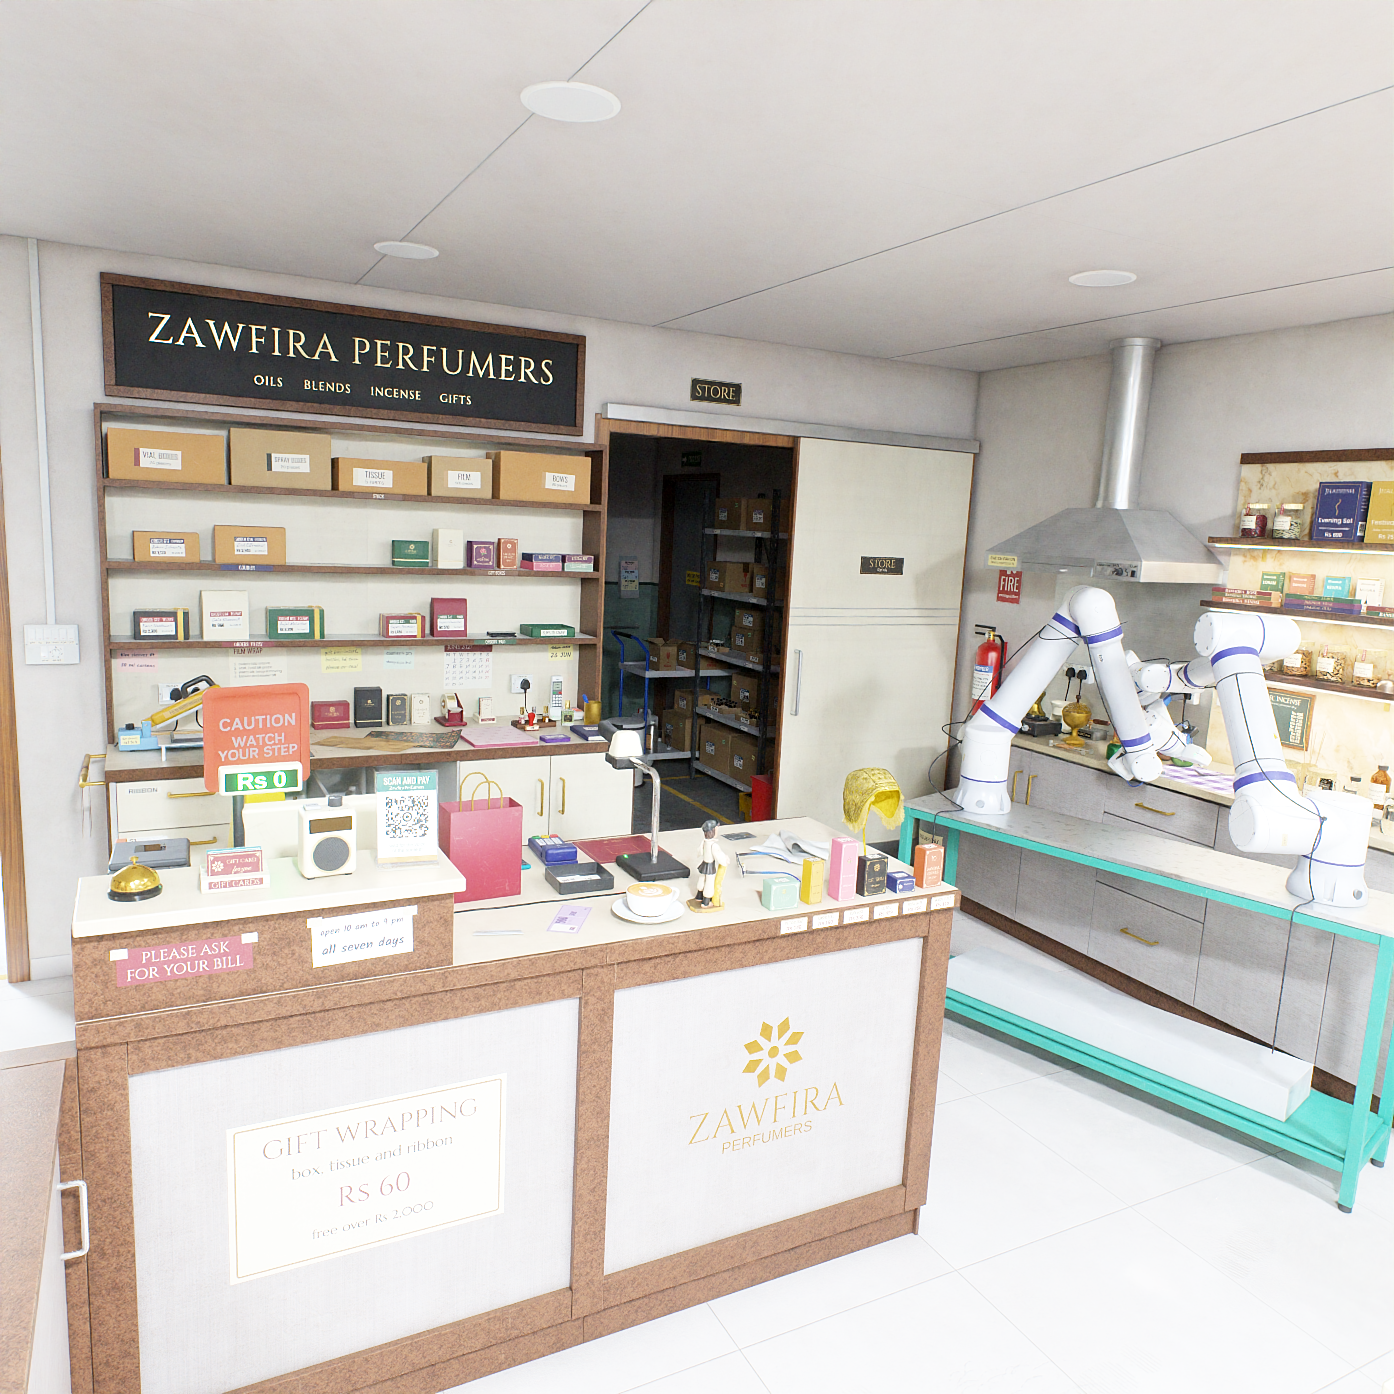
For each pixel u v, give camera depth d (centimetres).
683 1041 223.7
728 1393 215.0
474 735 396.7
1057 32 170.9
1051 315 388.2
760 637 692.6
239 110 222.7
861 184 251.0
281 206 293.7
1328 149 215.1
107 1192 173.5
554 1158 213.9
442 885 186.0
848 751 526.5
